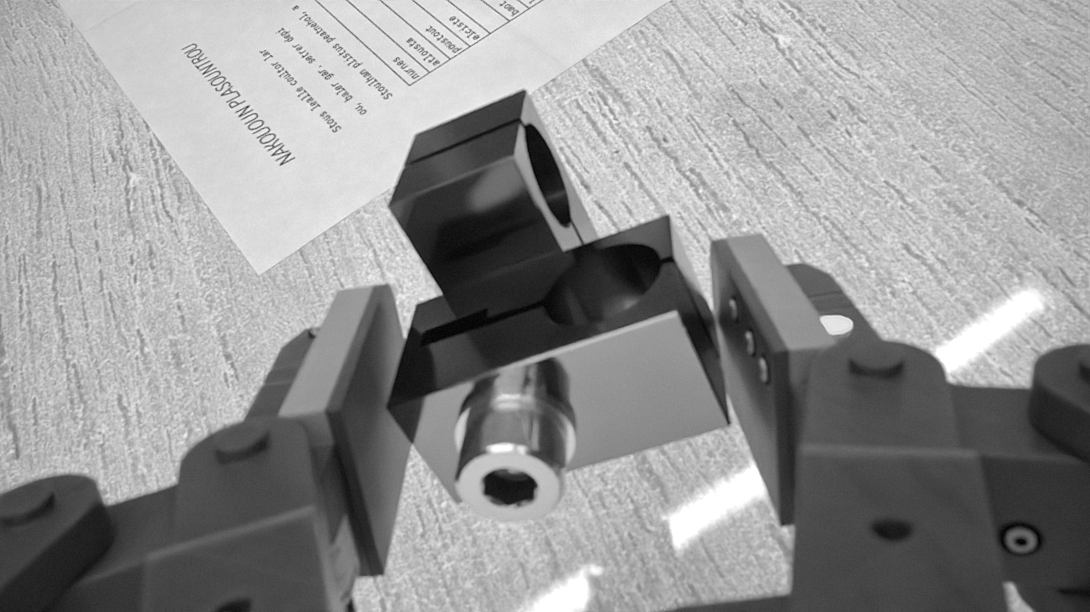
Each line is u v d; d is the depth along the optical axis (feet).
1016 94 0.770
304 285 0.796
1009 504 0.268
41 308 0.838
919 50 0.818
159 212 0.881
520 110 0.428
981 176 0.730
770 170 0.772
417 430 0.384
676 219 0.762
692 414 0.370
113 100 0.993
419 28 0.964
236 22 1.030
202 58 1.004
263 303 0.793
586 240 0.465
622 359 0.356
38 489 0.276
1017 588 0.296
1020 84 0.775
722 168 0.783
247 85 0.963
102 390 0.771
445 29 0.955
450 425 0.382
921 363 0.282
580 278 0.406
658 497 0.630
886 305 0.681
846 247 0.716
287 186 0.867
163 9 1.071
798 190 0.755
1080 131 0.737
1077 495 0.260
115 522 0.292
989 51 0.802
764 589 0.583
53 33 1.087
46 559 0.256
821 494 0.205
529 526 0.635
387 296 0.414
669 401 0.367
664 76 0.859
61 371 0.791
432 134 0.454
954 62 0.802
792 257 0.720
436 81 0.912
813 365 0.289
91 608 0.271
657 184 0.787
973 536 0.186
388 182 0.846
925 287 0.683
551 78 0.884
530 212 0.405
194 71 0.994
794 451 0.320
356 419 0.332
